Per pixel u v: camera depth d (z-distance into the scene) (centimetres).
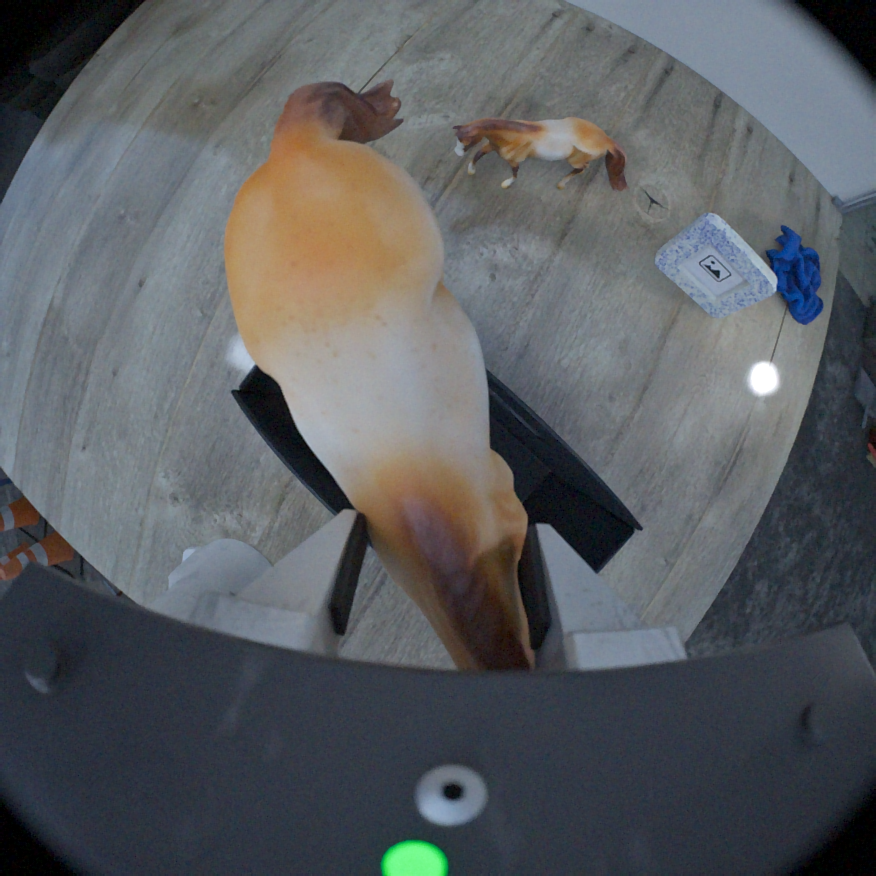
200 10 39.9
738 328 48.1
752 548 136.5
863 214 114.3
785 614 141.1
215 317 48.6
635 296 47.9
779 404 49.3
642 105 43.8
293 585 7.2
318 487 28.6
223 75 43.2
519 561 42.9
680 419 49.8
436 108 44.8
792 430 49.7
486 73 43.8
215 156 45.5
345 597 7.9
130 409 50.1
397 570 9.4
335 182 7.0
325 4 41.2
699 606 53.2
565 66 43.2
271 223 7.0
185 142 45.0
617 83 43.4
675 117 43.9
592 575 7.9
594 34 41.8
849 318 123.1
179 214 46.6
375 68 43.8
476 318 48.6
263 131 45.1
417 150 45.8
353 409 8.3
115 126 43.7
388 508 9.0
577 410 49.8
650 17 35.2
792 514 134.7
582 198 46.4
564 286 47.9
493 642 8.0
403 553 9.0
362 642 53.8
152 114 43.8
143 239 47.0
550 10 41.2
